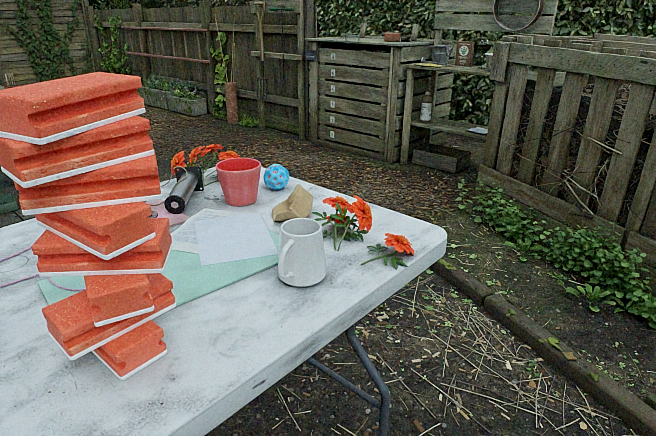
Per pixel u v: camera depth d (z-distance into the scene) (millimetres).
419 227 984
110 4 7870
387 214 1046
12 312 685
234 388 559
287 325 670
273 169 1151
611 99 2002
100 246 484
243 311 700
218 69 5160
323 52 3944
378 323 1823
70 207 496
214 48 5158
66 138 456
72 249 519
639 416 1333
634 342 1722
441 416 1409
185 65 5667
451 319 1858
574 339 1746
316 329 665
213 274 789
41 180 449
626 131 1961
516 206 2450
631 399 1385
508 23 3117
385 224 996
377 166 3711
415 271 870
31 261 829
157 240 535
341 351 1683
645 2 3754
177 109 5602
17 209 2099
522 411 1426
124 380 563
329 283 776
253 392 590
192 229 953
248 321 678
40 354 602
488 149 2805
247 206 1080
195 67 5536
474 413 1419
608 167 2094
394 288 821
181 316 686
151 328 589
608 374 1573
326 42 4090
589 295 1944
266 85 4429
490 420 1393
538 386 1515
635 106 1904
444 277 2146
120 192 511
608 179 2080
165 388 553
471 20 3357
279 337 645
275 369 613
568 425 1372
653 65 1785
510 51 2479
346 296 741
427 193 3188
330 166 3704
